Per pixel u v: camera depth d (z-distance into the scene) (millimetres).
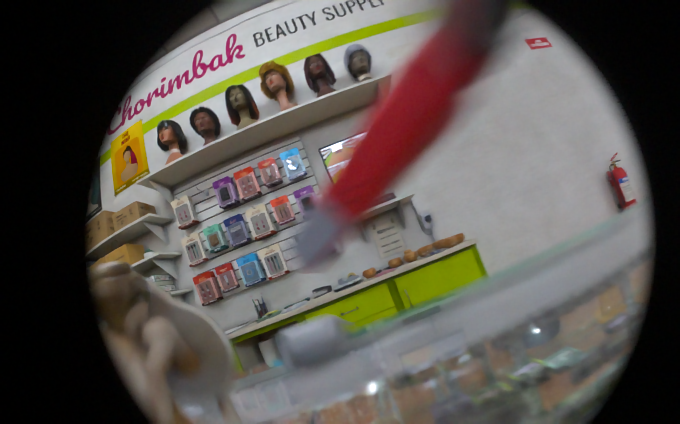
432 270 1407
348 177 87
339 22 1983
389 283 1422
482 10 51
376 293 1398
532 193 1876
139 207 1670
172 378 99
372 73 1945
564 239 1852
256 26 1986
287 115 1677
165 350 76
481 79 83
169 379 98
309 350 198
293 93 1934
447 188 1878
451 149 1900
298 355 199
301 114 1728
